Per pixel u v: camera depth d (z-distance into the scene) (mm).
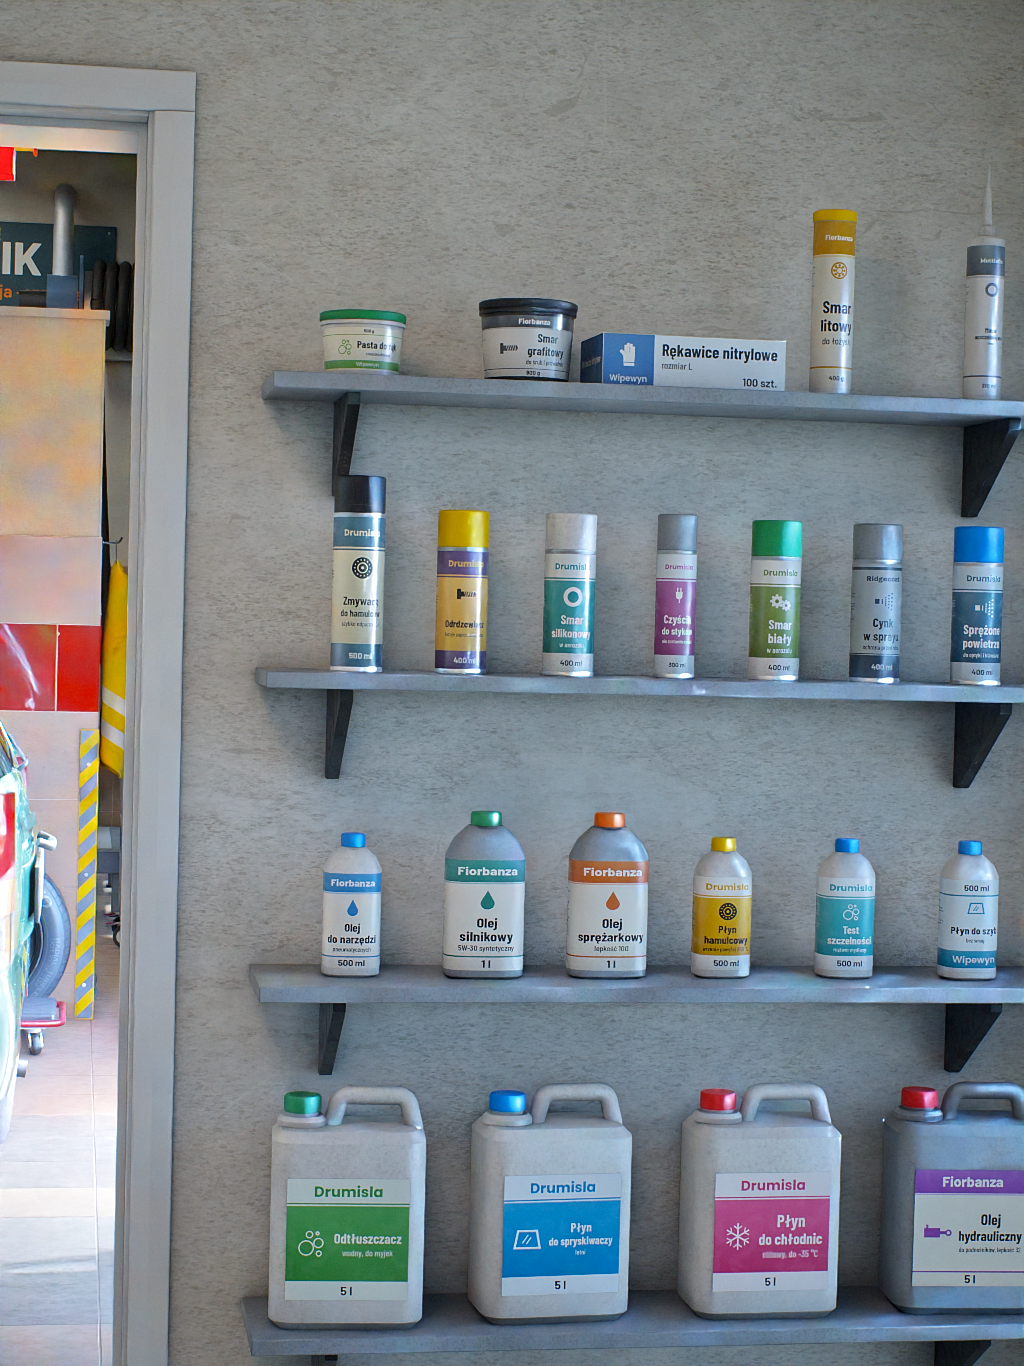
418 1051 3358
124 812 3329
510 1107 3251
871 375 3427
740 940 3289
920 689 3243
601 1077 3399
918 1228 3313
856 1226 3464
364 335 3155
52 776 8872
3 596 8824
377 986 3148
